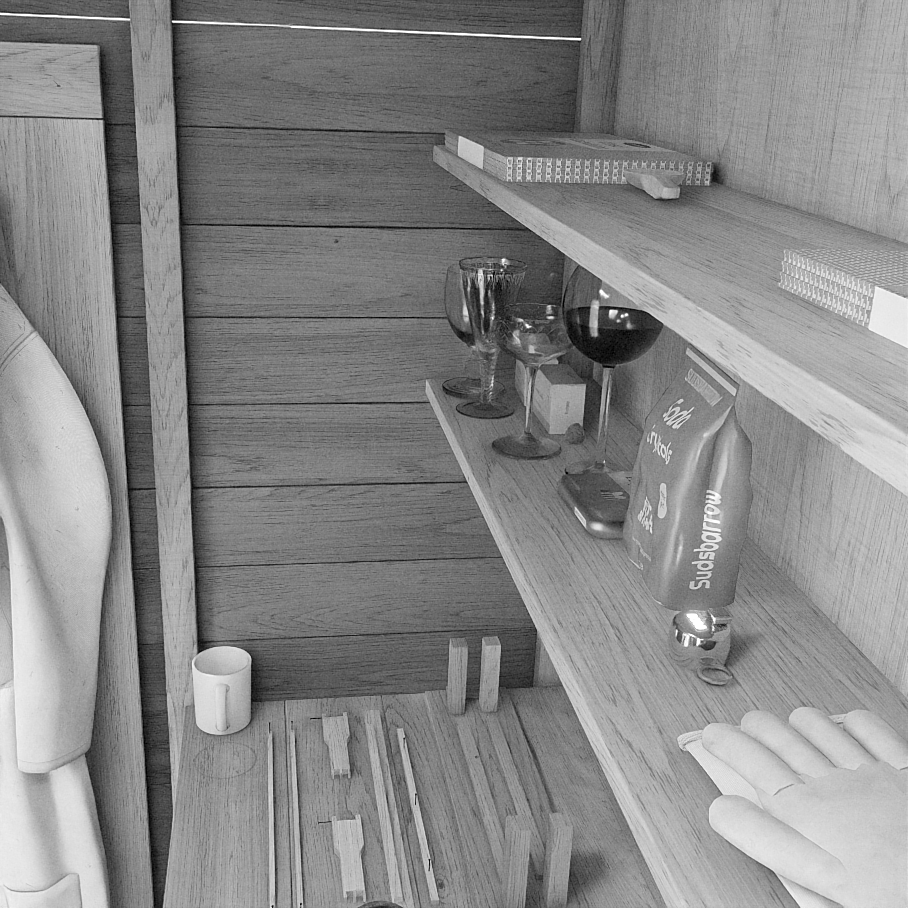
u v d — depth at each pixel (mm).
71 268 1355
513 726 1551
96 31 1311
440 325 1500
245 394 1490
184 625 1560
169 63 1310
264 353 1475
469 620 1661
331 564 1594
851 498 858
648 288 622
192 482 1520
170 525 1506
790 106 945
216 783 1436
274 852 1319
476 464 1193
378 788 1411
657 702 769
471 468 1181
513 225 1469
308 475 1543
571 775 1481
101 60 1323
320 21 1346
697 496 861
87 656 1458
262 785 1436
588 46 1379
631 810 668
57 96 1287
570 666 809
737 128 1051
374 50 1367
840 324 528
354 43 1360
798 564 945
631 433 1310
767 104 988
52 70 1276
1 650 1388
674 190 890
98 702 1561
